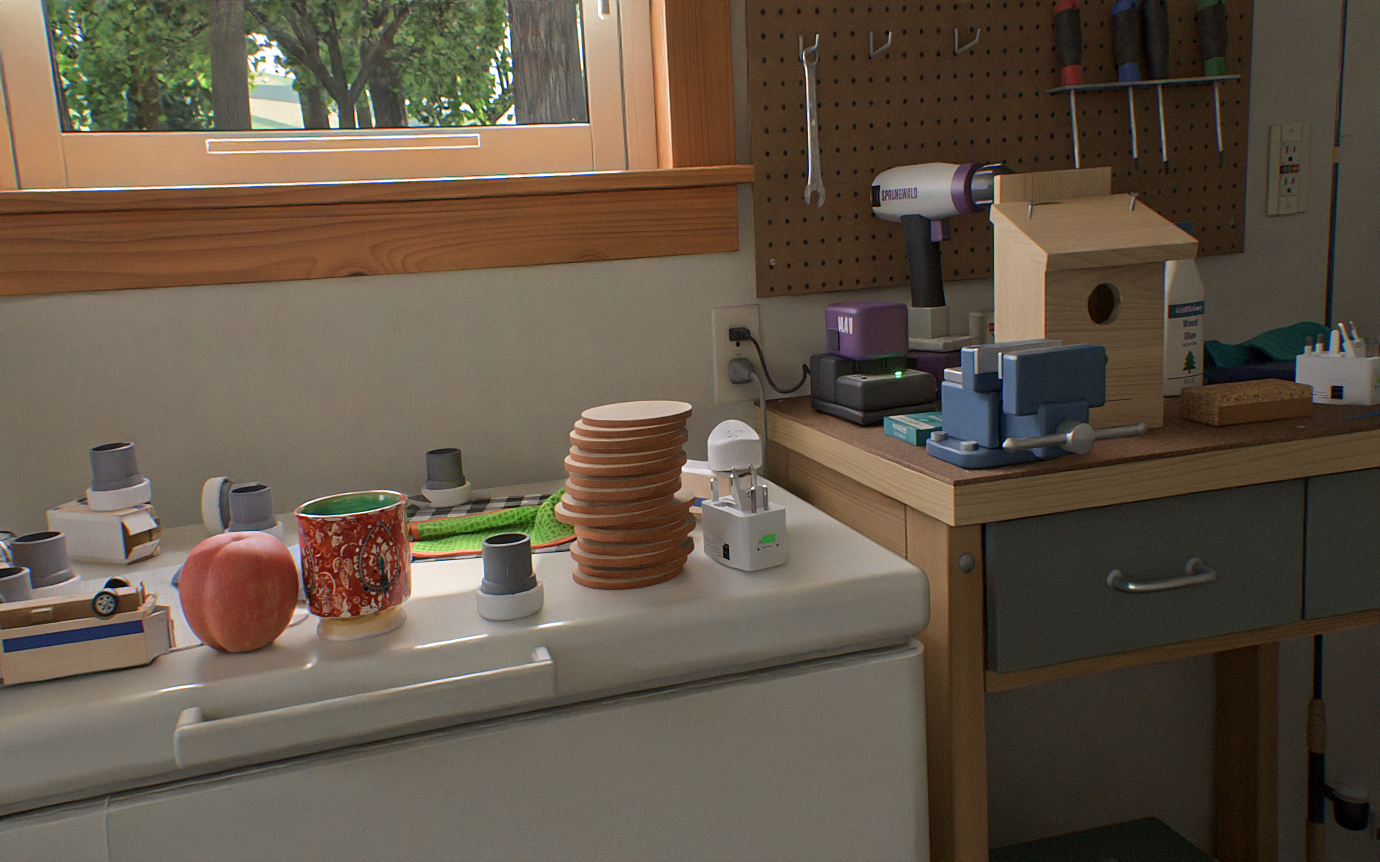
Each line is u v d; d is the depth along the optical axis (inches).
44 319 53.42
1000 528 43.54
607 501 38.97
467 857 36.16
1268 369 56.30
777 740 38.80
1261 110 70.80
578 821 37.08
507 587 37.01
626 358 61.31
